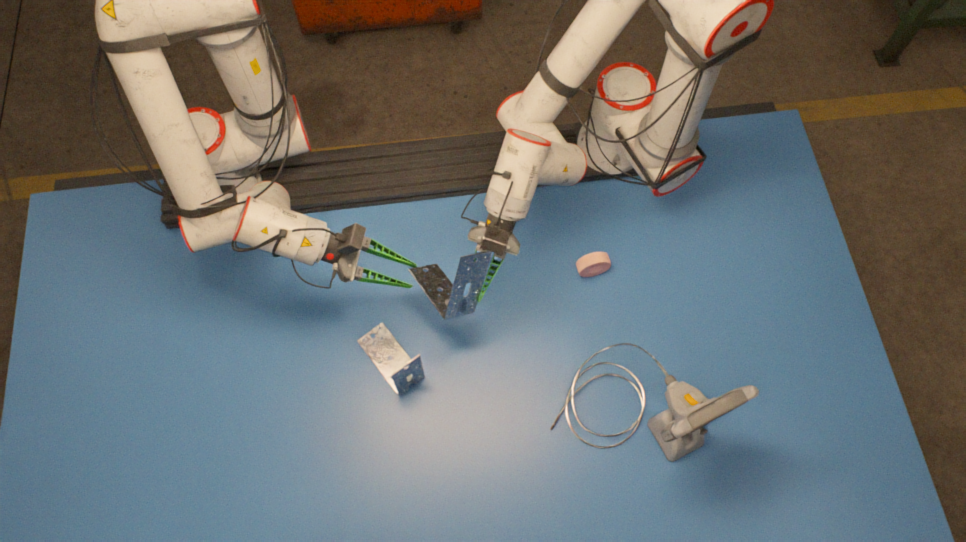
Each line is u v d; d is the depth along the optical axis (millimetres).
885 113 2828
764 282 1632
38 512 1441
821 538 1420
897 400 1527
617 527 1428
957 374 2420
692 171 1524
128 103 2851
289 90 2875
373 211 1704
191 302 1615
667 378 1396
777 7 3038
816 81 2889
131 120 2820
